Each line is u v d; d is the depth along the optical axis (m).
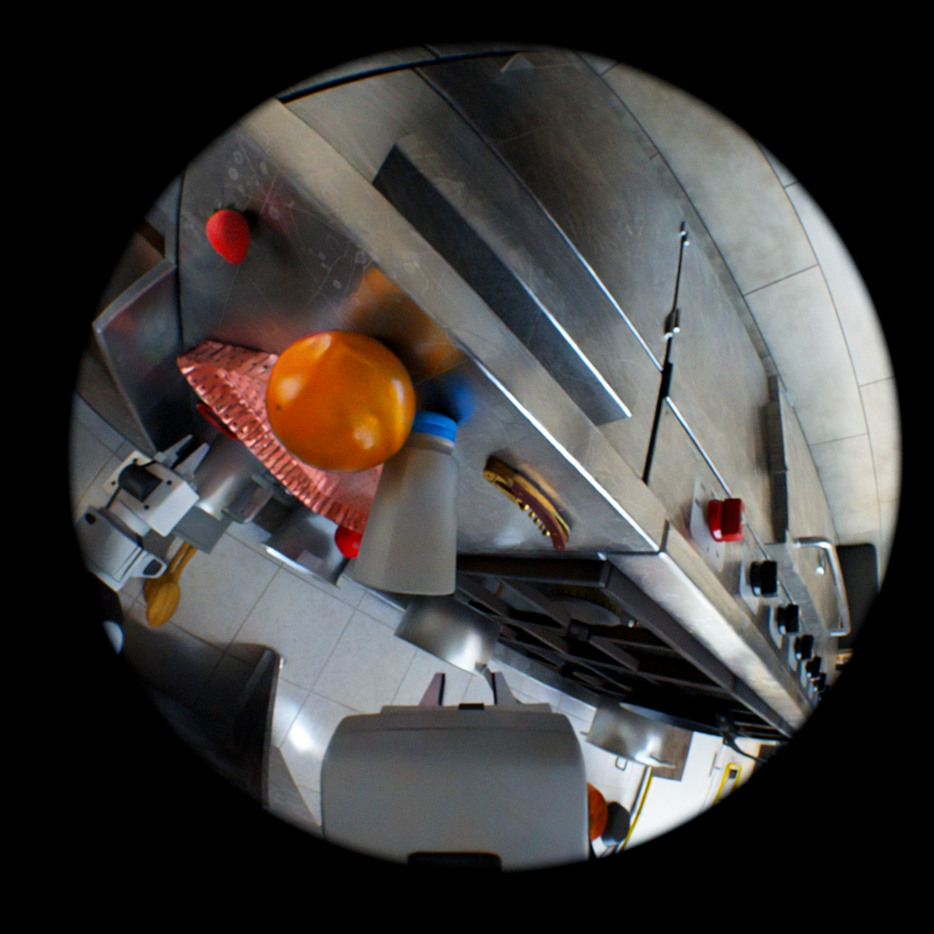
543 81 0.412
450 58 0.301
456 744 0.078
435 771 0.073
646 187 0.549
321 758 0.712
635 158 0.559
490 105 0.312
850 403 0.939
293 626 0.747
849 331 0.795
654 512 0.278
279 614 0.735
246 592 0.706
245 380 0.329
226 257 0.166
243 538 0.724
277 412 0.167
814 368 0.923
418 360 0.211
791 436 0.779
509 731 0.081
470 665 0.635
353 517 0.525
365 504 0.487
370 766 0.074
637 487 0.269
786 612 0.517
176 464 0.655
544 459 0.239
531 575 0.388
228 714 0.629
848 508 1.236
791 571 0.551
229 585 0.689
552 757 0.076
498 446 0.248
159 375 0.336
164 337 0.292
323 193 0.154
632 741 0.920
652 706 0.608
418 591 0.189
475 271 0.229
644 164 0.584
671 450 0.375
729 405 0.557
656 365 0.410
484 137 0.293
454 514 0.219
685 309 0.515
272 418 0.171
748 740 1.085
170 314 0.274
